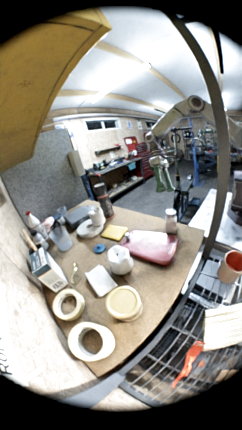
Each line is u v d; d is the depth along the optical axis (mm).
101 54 634
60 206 1001
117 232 531
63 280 324
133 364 113
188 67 836
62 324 206
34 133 275
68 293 289
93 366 99
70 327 199
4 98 68
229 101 1772
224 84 974
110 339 152
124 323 203
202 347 91
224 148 164
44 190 870
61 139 864
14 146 276
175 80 1389
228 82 826
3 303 99
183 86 1614
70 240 568
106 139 3076
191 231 415
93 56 647
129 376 109
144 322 195
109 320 216
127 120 3448
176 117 321
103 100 2228
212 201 601
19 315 116
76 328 170
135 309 186
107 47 475
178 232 435
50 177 885
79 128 2445
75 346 131
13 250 312
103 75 1162
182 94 2049
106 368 95
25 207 775
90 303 268
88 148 2768
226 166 180
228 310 144
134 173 3966
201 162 3204
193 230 416
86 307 257
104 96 1830
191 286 267
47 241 605
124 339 164
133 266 360
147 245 405
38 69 56
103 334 156
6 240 296
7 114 109
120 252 346
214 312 161
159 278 296
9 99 78
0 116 100
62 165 936
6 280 163
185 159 5796
